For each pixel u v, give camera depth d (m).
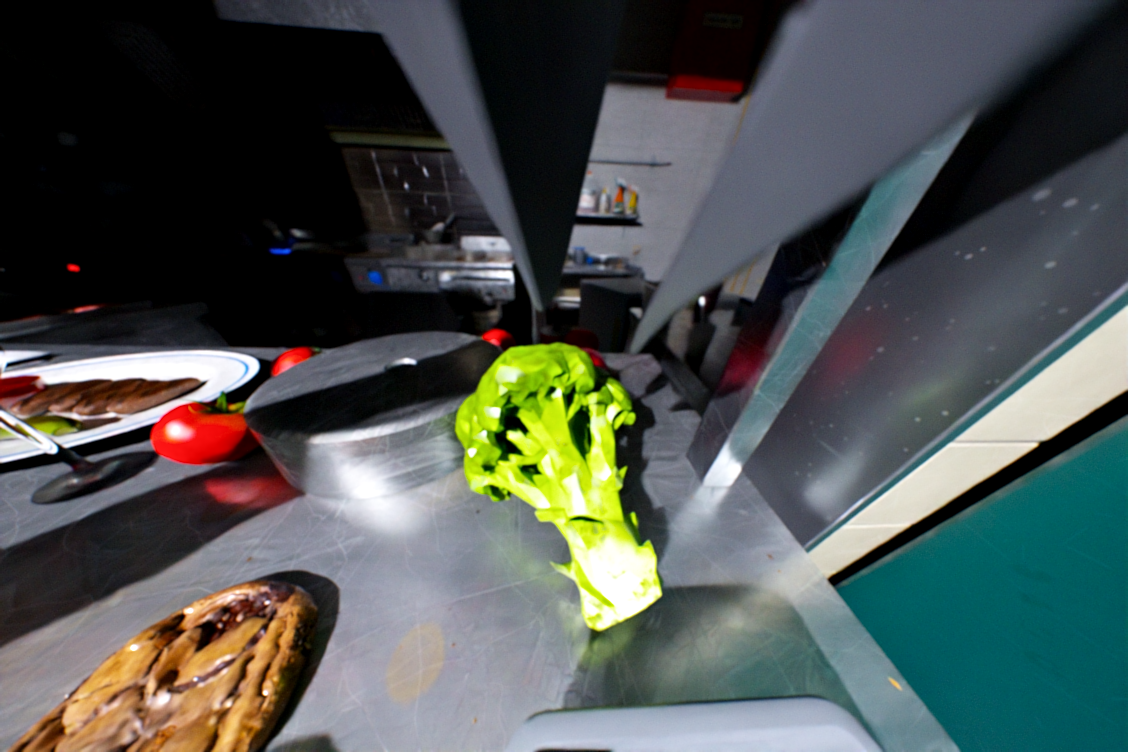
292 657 0.125
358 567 0.169
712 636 0.146
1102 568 0.130
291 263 1.930
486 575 0.168
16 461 0.232
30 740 0.102
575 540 0.127
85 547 0.174
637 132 2.144
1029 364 0.110
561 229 0.083
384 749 0.110
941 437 0.135
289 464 0.195
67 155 2.093
